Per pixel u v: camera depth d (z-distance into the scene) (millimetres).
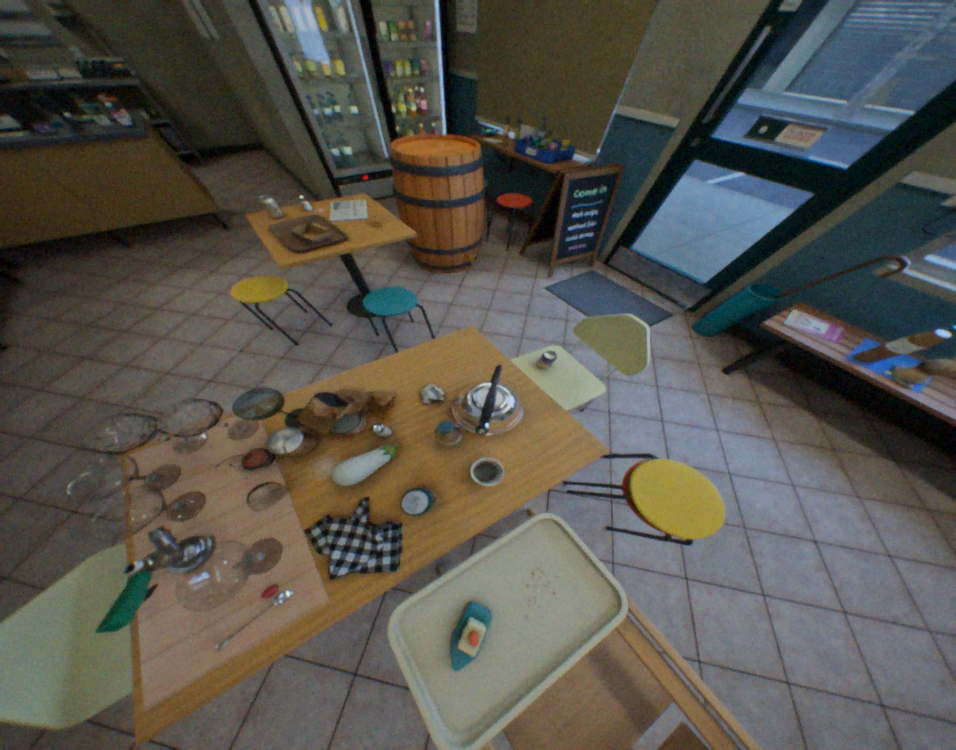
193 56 3126
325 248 1266
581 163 1990
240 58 2073
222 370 1669
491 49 2092
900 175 1105
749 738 423
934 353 1300
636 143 1734
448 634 493
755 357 1553
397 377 842
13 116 1736
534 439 732
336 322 1936
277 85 2001
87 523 1177
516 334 1903
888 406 1526
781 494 1307
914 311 1274
